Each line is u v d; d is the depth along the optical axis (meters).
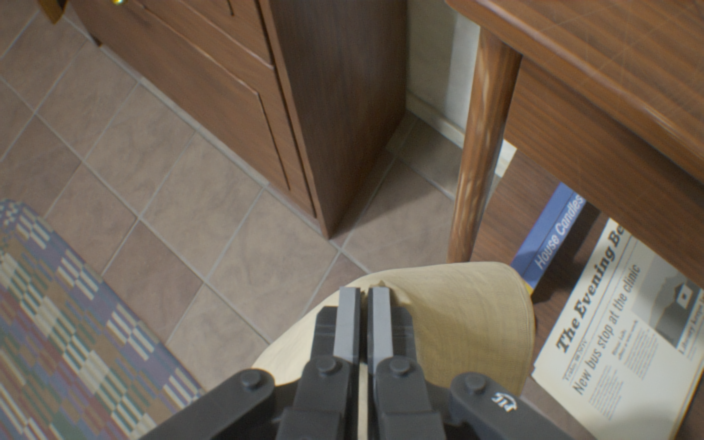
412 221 1.159
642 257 0.840
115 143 1.267
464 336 0.231
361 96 0.972
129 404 1.078
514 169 0.938
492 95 0.425
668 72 0.311
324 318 0.171
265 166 1.053
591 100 0.329
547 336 0.851
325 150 0.939
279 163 0.982
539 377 0.809
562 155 0.406
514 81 0.412
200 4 0.734
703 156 0.296
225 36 0.755
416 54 1.092
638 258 0.840
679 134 0.300
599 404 0.780
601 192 0.404
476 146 0.489
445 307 0.227
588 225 0.899
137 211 1.211
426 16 0.990
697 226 0.355
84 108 1.304
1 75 1.360
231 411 0.126
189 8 0.772
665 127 0.303
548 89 0.368
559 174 0.425
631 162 0.360
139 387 1.088
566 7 0.329
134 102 1.297
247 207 1.195
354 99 0.951
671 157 0.314
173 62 0.984
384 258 1.140
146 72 1.164
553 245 0.821
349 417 0.142
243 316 1.125
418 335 0.194
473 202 0.570
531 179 0.930
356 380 0.150
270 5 0.623
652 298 0.820
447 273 0.256
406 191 1.180
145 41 1.010
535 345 0.849
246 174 1.218
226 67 0.837
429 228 1.152
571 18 0.326
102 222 1.208
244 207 1.195
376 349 0.150
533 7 0.330
